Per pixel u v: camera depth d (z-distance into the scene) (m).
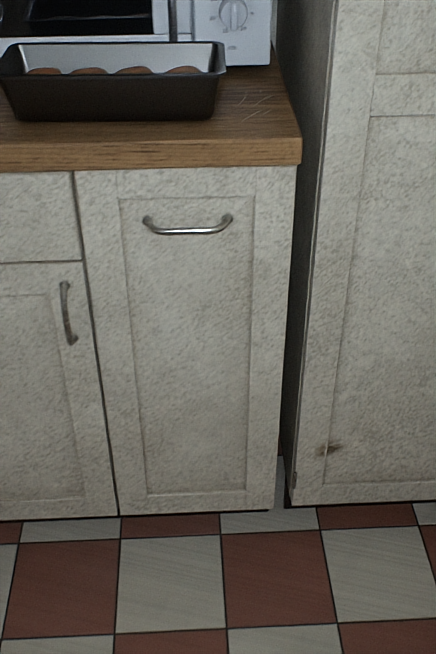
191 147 0.947
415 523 1.546
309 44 1.072
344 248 1.090
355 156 0.999
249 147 0.951
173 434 1.311
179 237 1.060
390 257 1.106
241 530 1.534
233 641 1.349
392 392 1.280
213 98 0.963
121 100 0.959
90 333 1.159
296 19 1.183
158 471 1.372
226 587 1.434
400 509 1.574
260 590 1.428
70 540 1.519
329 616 1.387
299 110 1.184
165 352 1.192
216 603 1.408
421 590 1.427
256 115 1.002
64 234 1.046
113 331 1.158
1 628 1.371
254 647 1.341
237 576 1.452
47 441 1.306
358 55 0.915
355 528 1.539
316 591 1.426
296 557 1.484
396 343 1.211
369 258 1.107
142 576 1.453
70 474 1.366
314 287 1.131
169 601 1.411
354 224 1.065
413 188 1.036
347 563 1.473
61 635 1.361
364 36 0.901
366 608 1.399
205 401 1.264
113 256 1.073
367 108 0.958
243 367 1.226
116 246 1.063
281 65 1.379
